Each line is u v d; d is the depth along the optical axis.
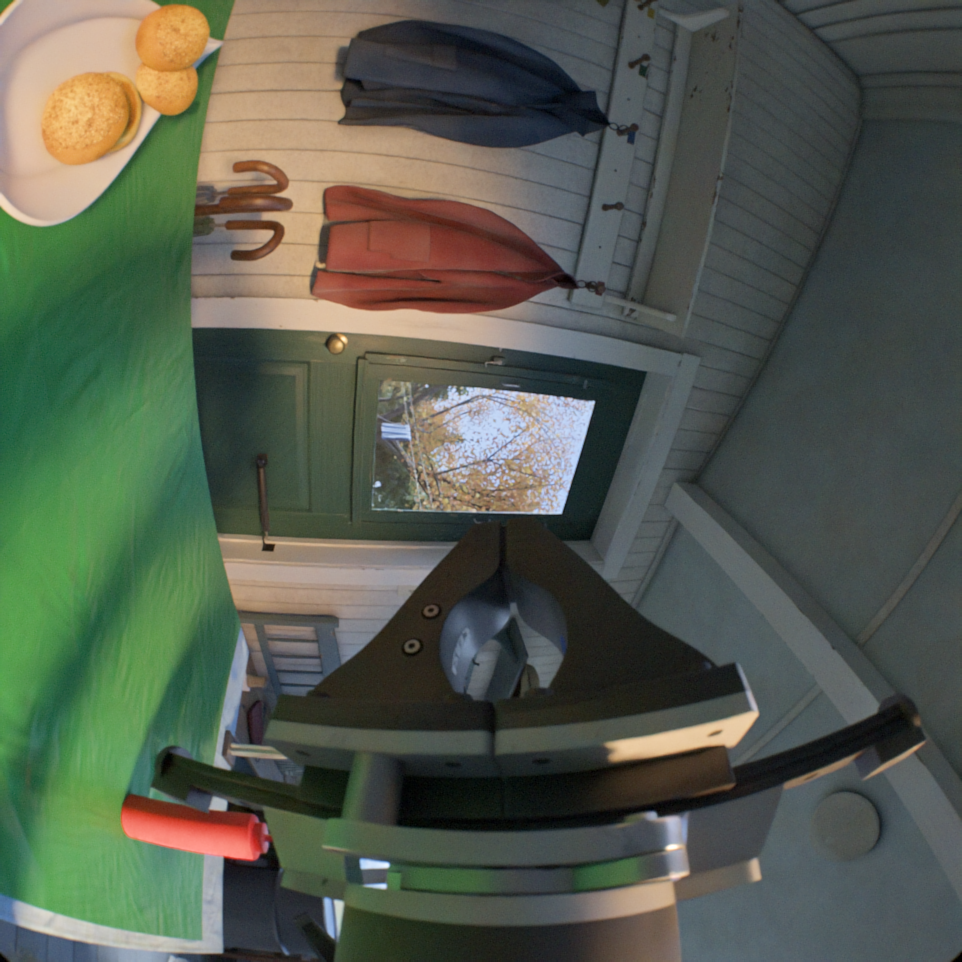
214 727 0.588
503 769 0.060
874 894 0.441
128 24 0.137
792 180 1.101
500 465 1.611
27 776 0.140
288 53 0.687
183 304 0.486
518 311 1.207
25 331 0.190
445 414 1.461
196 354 1.167
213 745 0.564
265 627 1.616
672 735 0.053
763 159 1.051
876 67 0.692
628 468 1.682
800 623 1.011
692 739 0.054
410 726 0.061
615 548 1.771
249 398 1.292
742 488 1.472
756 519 1.377
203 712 0.552
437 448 1.519
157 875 0.255
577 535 1.901
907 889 0.349
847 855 0.574
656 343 1.349
